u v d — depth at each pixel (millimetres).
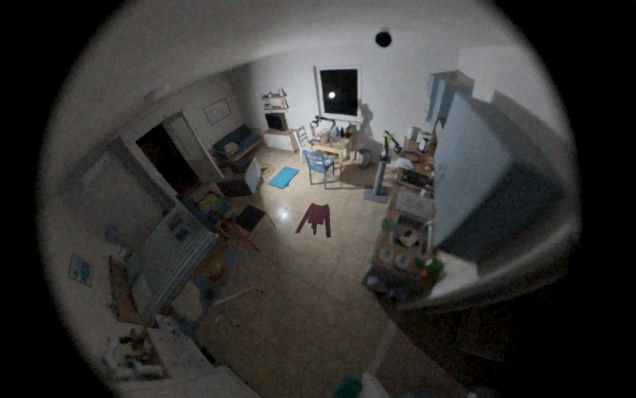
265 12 386
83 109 230
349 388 978
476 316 967
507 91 413
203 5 192
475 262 588
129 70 298
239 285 2138
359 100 2609
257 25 530
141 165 2389
